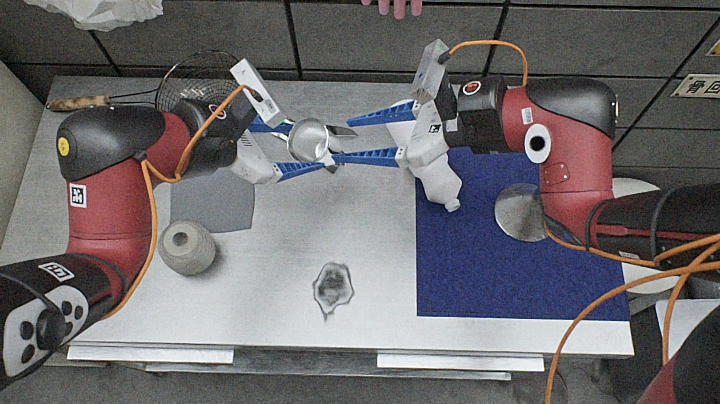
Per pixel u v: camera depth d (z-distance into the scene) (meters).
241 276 0.996
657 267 0.509
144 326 0.959
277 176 0.770
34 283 0.434
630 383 1.580
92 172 0.560
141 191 0.596
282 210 1.048
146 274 0.997
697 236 0.469
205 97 1.144
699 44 1.082
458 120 0.731
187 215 1.042
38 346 0.415
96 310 0.504
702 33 1.044
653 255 0.509
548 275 0.994
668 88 1.204
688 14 1.000
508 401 1.669
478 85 0.689
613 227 0.566
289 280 0.993
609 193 0.652
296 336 0.953
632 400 1.585
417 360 0.990
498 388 1.684
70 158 0.559
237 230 1.028
